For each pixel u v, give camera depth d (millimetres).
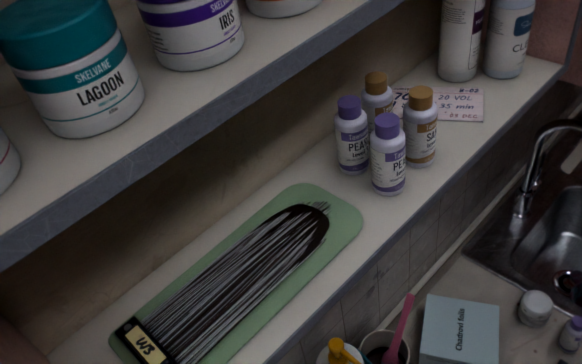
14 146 274
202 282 511
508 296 1131
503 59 674
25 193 242
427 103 538
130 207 486
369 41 645
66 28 229
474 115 648
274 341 462
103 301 513
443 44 682
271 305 485
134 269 525
